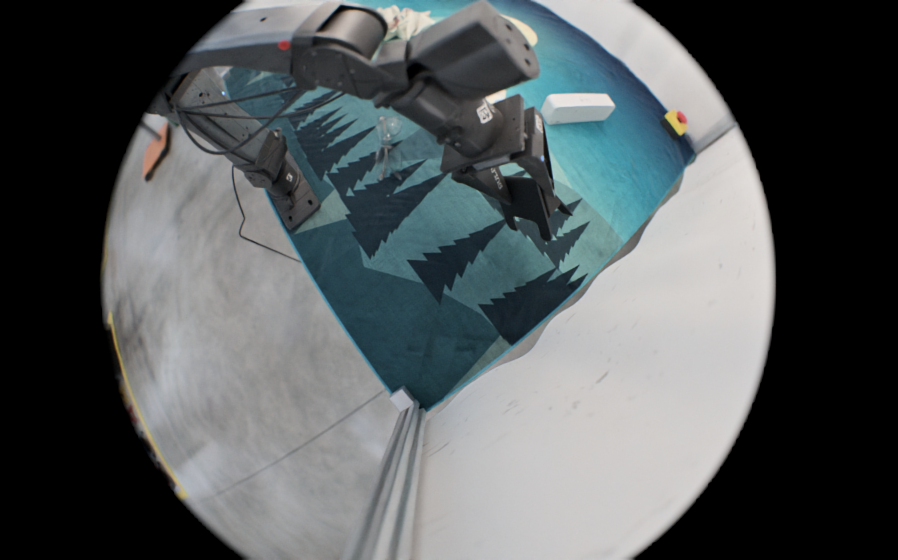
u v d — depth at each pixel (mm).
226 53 111
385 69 158
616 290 356
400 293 463
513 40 139
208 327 1306
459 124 225
